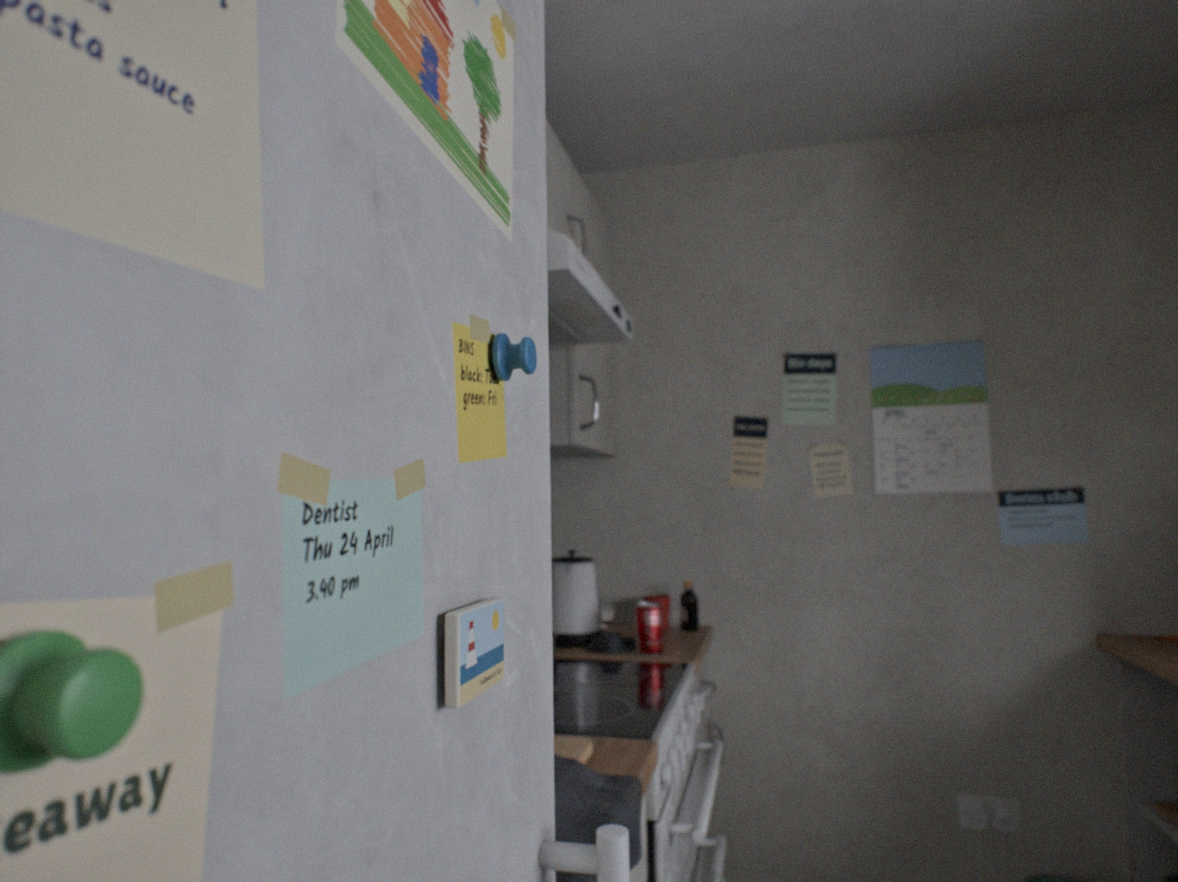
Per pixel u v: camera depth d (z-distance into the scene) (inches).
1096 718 77.52
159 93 8.30
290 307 10.46
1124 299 79.56
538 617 20.88
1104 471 78.90
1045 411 80.65
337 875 11.09
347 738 11.47
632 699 55.83
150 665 7.89
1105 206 80.61
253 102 9.84
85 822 7.10
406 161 14.05
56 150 7.06
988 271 83.00
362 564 12.02
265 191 10.02
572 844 20.27
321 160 11.33
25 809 6.54
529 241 21.27
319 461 11.01
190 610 8.43
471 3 17.52
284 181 10.43
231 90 9.43
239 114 9.56
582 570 77.17
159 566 8.08
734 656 86.76
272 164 10.19
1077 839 77.18
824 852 82.95
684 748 53.74
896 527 83.47
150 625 7.91
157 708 7.96
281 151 10.39
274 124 10.26
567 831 32.90
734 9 63.65
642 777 40.00
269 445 9.92
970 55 70.87
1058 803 77.82
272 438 9.99
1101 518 78.67
